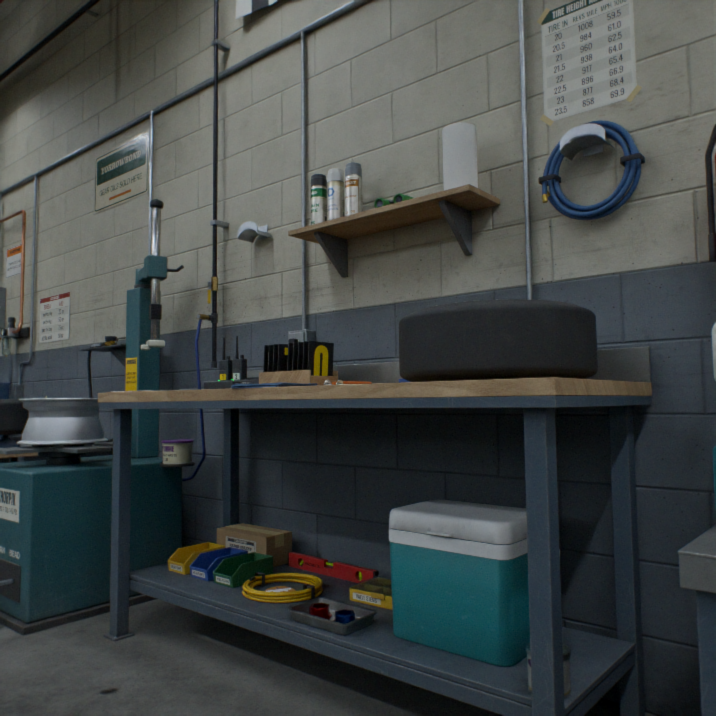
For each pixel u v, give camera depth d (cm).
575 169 195.4
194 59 328.9
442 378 154.7
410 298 233.1
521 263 205.4
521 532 158.9
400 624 171.7
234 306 298.1
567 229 196.1
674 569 172.1
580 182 194.2
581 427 190.3
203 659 214.4
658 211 179.3
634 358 178.4
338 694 187.6
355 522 244.6
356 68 255.9
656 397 177.2
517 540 156.9
